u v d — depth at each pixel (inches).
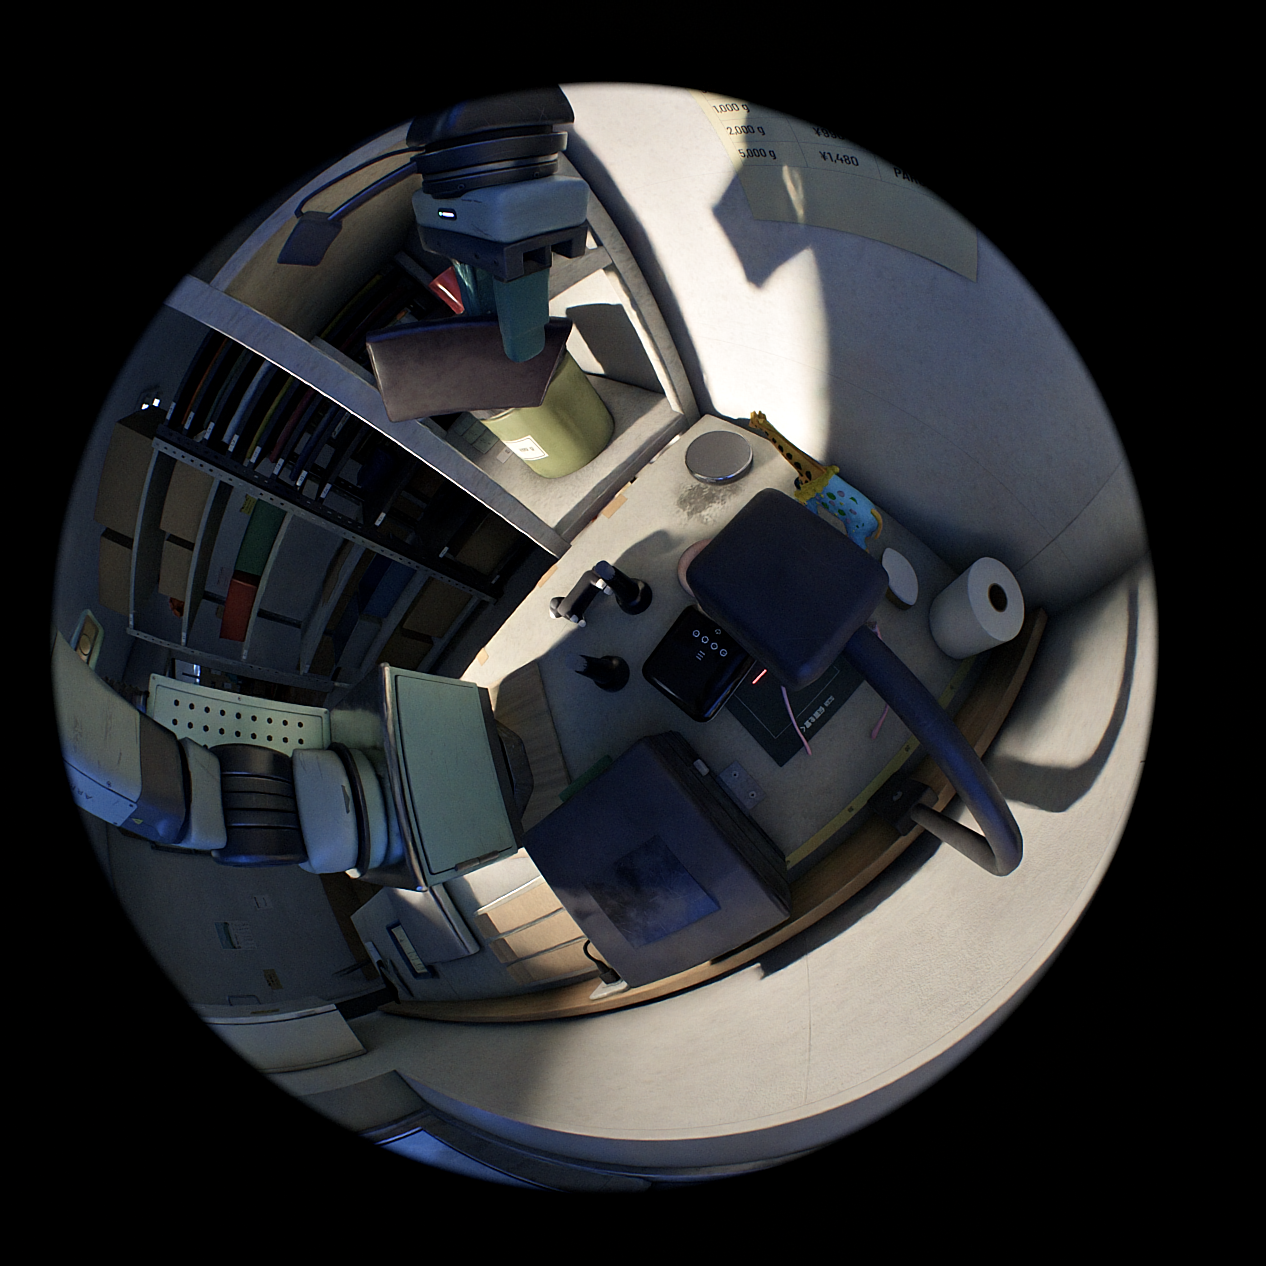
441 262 16.46
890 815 8.11
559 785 17.62
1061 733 2.61
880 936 4.84
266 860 5.24
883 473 11.57
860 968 4.25
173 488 13.88
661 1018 7.71
